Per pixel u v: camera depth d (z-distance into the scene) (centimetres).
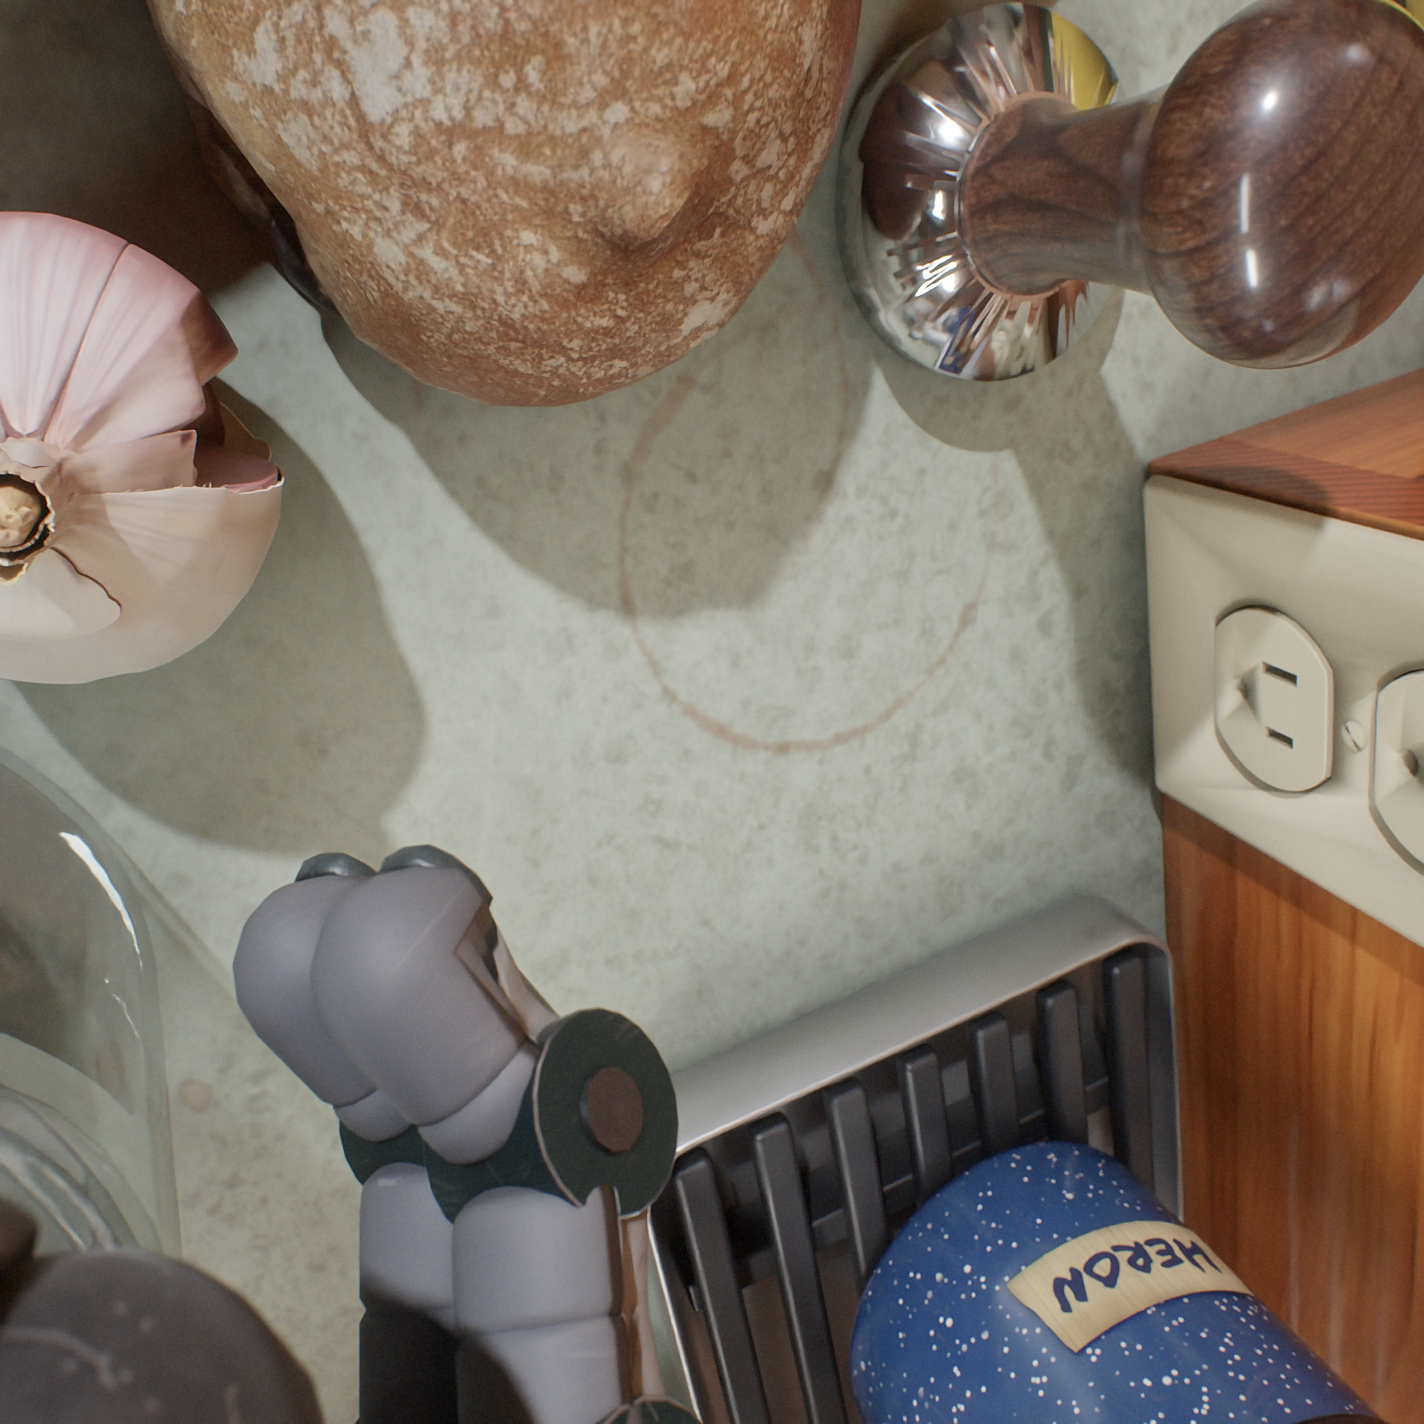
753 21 14.6
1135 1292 22.8
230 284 18.6
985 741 26.5
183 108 17.7
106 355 13.8
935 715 25.8
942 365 21.9
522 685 22.3
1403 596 19.8
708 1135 23.9
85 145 17.5
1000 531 25.0
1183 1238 24.6
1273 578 22.4
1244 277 14.7
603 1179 8.7
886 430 23.4
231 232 18.4
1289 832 24.0
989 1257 24.4
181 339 14.6
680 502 22.3
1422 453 22.8
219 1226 23.3
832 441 23.1
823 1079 24.6
